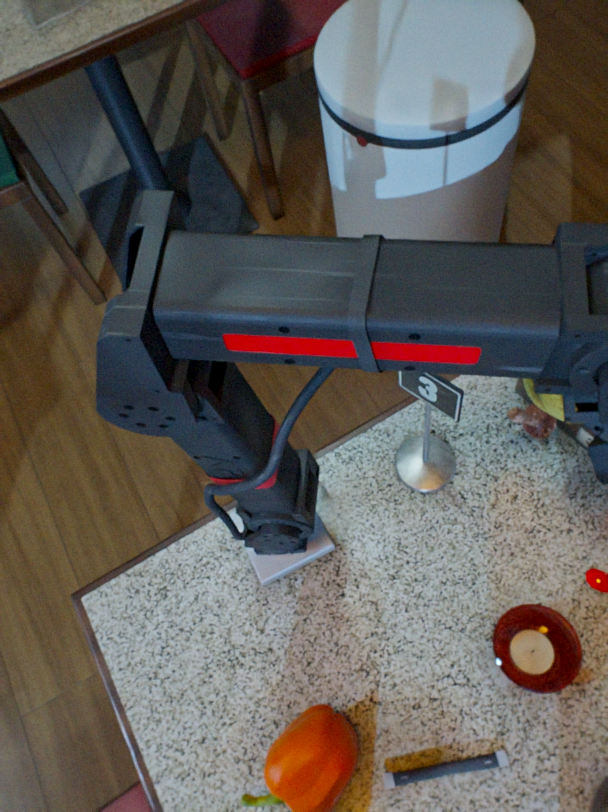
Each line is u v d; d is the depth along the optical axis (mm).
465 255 325
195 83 2192
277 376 1689
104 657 716
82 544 1561
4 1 1236
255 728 667
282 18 1556
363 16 1166
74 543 1565
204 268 332
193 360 389
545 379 345
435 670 669
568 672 654
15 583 1541
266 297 322
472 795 621
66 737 1387
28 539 1583
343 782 585
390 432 784
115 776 1344
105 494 1608
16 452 1688
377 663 678
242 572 735
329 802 580
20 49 1173
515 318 309
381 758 642
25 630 1492
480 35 1108
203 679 692
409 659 676
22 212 2041
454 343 320
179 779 656
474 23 1121
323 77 1127
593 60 2011
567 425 740
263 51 1516
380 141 1106
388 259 327
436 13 1142
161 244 335
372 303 317
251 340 339
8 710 1424
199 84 2188
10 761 1381
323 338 328
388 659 678
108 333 314
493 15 1125
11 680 1450
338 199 1338
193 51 1808
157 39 2308
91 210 1991
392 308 315
